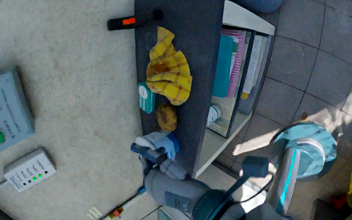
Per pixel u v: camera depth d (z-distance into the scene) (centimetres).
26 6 17.2
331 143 70.2
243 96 92.2
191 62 35.3
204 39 30.4
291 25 69.7
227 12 31.7
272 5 58.5
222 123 80.8
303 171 81.5
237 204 16.9
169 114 42.9
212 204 15.6
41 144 34.6
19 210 27.4
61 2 24.6
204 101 37.3
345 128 63.0
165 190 19.2
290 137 92.5
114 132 57.0
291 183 61.0
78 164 48.3
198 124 41.8
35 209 34.5
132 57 49.9
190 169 53.6
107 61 43.5
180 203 18.4
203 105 38.0
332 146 69.9
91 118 46.9
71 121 41.3
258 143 118.7
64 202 46.7
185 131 47.0
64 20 27.9
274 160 107.6
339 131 67.1
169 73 36.8
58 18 26.4
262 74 95.1
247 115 105.2
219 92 61.8
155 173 20.6
